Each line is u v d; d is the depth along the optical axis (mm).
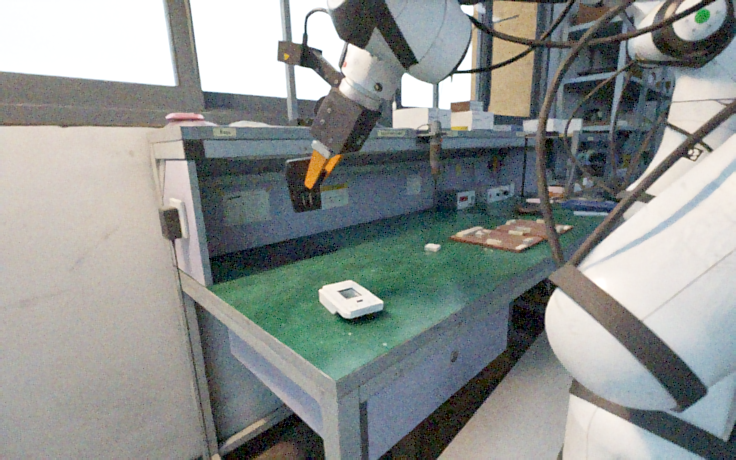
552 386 689
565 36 2594
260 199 1122
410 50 404
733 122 628
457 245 1085
